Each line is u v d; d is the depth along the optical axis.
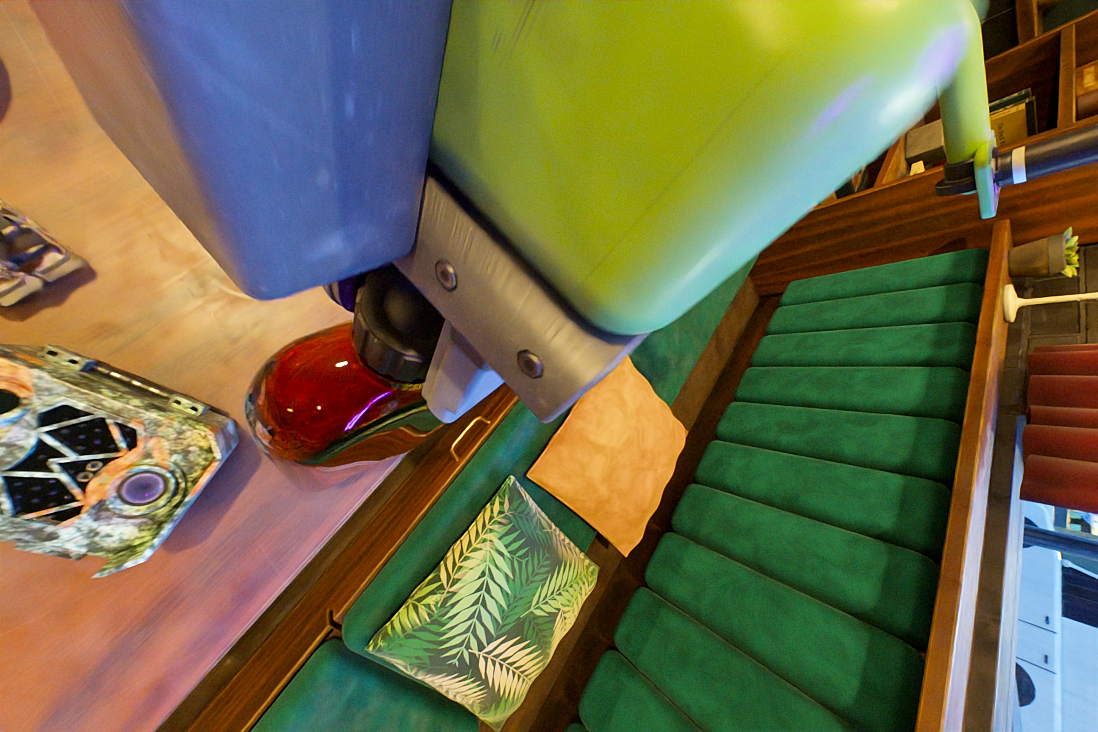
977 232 0.986
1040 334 0.814
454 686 0.587
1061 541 2.256
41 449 0.196
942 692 0.465
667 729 0.643
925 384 0.789
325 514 0.319
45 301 0.235
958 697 0.493
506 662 0.616
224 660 0.839
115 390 0.215
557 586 0.679
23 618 0.228
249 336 0.292
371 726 0.595
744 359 1.297
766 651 0.639
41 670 0.232
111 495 0.206
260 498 0.294
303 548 0.310
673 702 0.688
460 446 0.917
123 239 0.254
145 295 0.260
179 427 0.224
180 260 0.270
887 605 0.585
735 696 0.619
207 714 0.734
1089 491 0.547
